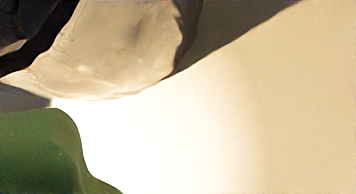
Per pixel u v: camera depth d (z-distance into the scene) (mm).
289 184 343
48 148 97
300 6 335
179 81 350
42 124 100
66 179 97
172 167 354
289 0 336
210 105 347
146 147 356
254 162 345
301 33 336
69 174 97
